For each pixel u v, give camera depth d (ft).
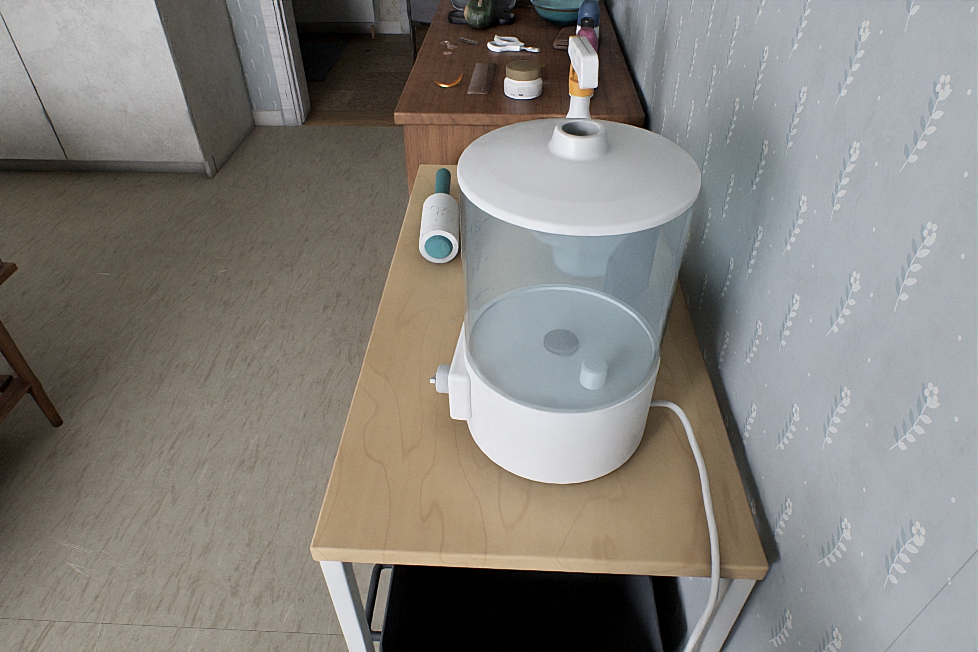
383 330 2.456
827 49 1.566
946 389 1.105
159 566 4.541
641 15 3.995
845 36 1.481
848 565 1.406
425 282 2.694
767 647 1.826
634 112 3.585
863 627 1.341
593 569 1.741
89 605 4.327
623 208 1.354
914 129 1.214
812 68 1.643
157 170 9.229
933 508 1.130
